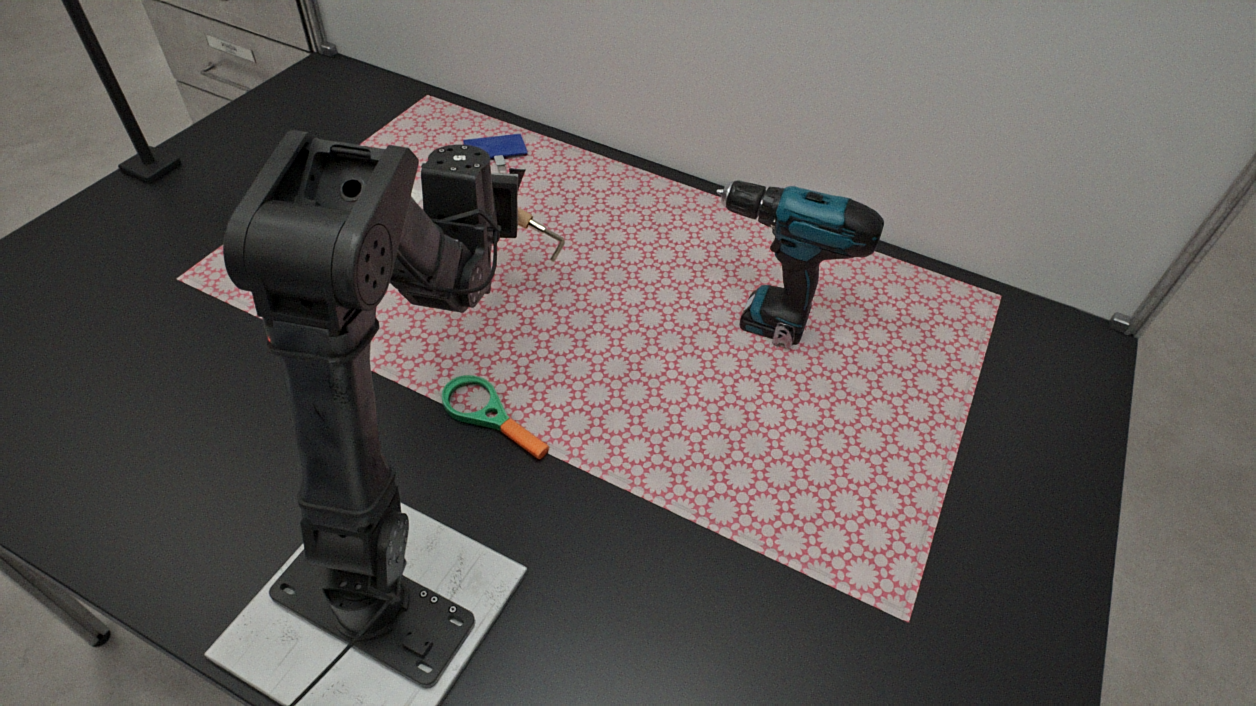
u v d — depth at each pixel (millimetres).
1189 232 953
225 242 491
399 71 1379
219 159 1194
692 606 772
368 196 508
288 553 783
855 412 943
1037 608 792
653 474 869
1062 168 971
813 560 811
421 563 774
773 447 902
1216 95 845
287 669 700
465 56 1287
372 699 688
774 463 888
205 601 746
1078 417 960
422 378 938
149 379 914
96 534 784
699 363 980
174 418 881
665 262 1099
